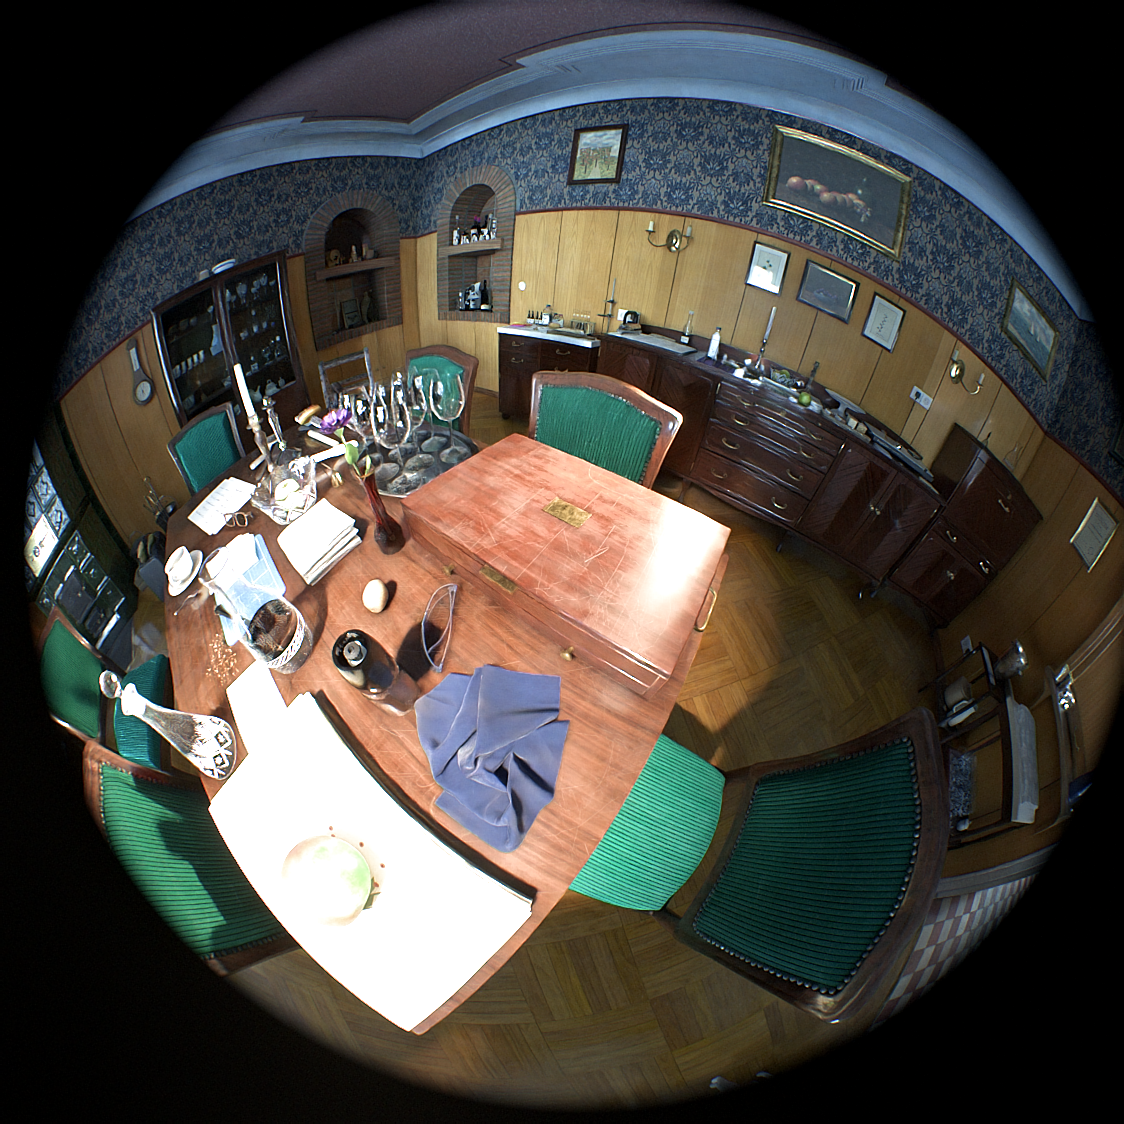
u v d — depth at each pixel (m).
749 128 0.558
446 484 0.528
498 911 0.177
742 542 1.849
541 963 0.401
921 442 1.223
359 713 0.334
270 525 0.534
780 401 1.317
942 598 1.244
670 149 0.907
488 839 0.259
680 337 1.797
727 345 1.668
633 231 1.459
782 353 1.531
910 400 1.147
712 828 0.462
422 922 0.146
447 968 0.105
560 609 0.384
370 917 0.128
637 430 0.746
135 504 0.731
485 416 2.655
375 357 2.659
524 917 0.178
